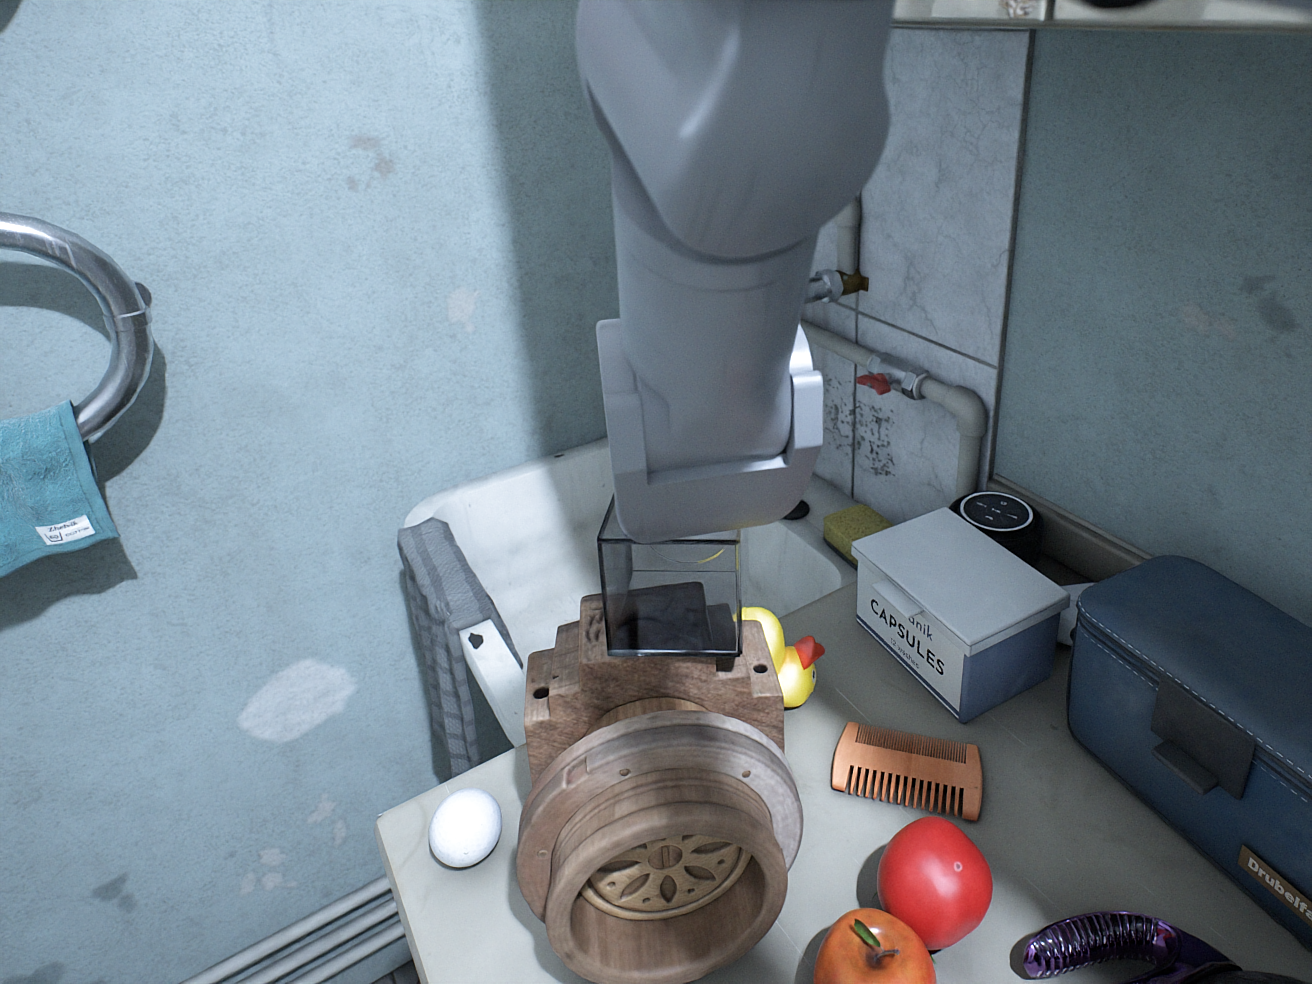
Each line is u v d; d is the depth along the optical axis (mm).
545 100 1051
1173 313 665
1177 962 430
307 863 1173
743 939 443
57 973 1022
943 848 461
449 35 966
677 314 264
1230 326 630
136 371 812
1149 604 568
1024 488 831
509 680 780
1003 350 813
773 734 513
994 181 767
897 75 834
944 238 833
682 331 270
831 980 416
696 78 189
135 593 948
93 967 1045
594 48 222
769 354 291
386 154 964
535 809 425
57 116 791
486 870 523
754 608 631
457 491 1084
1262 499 641
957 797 559
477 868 525
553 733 491
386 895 1265
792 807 458
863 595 707
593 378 1208
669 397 304
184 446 933
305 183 926
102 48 796
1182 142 628
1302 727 471
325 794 1158
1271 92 571
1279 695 494
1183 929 485
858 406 1009
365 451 1050
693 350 277
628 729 433
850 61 196
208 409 936
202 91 849
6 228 727
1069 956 452
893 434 968
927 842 463
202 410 933
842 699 648
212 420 942
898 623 669
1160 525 719
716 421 313
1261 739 467
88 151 812
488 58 997
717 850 456
